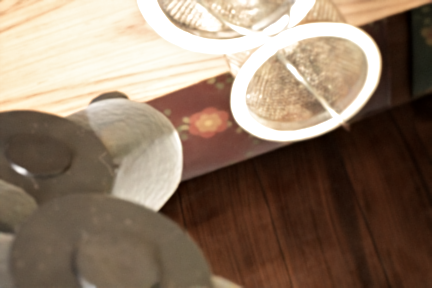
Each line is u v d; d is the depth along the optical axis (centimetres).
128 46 38.9
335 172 90.1
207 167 90.6
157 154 10.3
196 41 26.5
